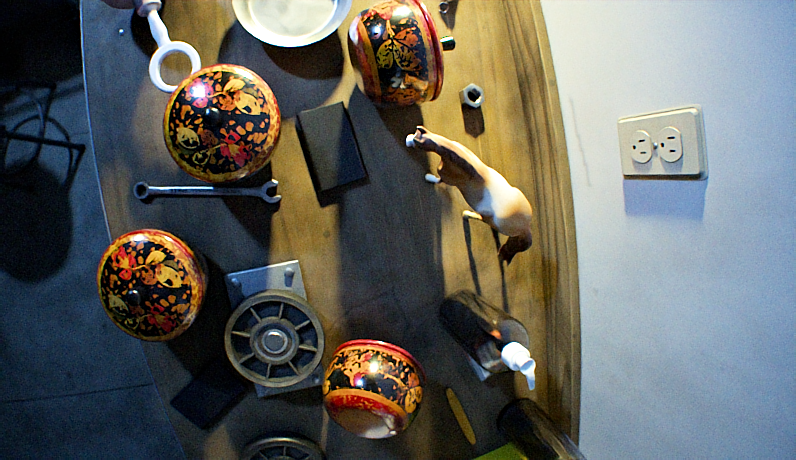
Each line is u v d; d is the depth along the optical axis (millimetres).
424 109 507
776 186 224
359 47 379
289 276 486
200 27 431
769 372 242
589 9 380
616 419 466
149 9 360
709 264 303
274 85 462
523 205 417
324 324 512
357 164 489
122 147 428
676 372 355
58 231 1170
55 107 1113
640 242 391
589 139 443
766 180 232
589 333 512
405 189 514
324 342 474
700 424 321
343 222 502
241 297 477
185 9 423
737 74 236
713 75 258
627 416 442
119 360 1273
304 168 483
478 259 549
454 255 540
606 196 435
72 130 1142
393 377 425
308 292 503
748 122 237
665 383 373
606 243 450
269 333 463
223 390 485
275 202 480
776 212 228
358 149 495
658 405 385
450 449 582
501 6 512
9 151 1084
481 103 506
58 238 1173
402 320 535
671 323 359
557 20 439
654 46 311
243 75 373
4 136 792
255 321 460
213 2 430
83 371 1242
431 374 556
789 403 220
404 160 509
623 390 448
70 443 1250
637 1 312
